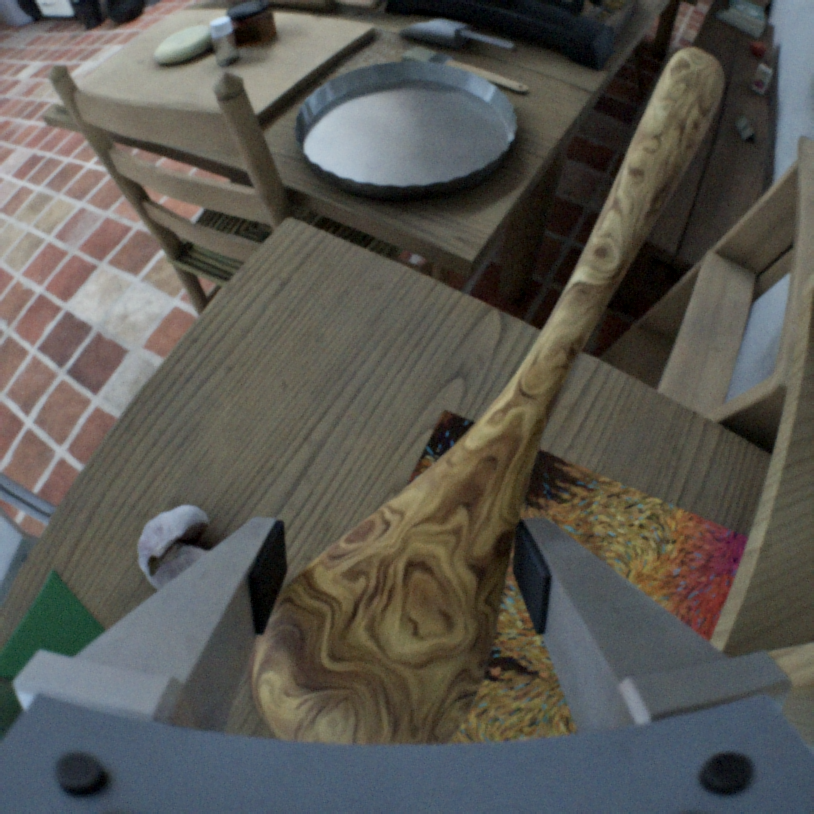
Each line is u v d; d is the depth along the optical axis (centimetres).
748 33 153.0
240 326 43.9
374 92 72.4
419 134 67.9
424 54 75.6
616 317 146.4
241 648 10.9
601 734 5.5
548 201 114.4
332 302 44.7
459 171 64.7
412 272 45.8
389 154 66.2
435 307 44.3
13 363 144.3
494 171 64.9
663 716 6.5
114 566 35.9
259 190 60.4
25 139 199.3
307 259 46.6
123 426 40.4
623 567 35.6
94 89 77.1
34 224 170.0
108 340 146.1
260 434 40.0
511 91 72.5
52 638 33.3
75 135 193.3
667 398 40.8
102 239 163.2
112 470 38.9
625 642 8.9
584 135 179.5
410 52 75.8
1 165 192.6
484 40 74.8
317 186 64.2
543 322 145.8
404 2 81.1
